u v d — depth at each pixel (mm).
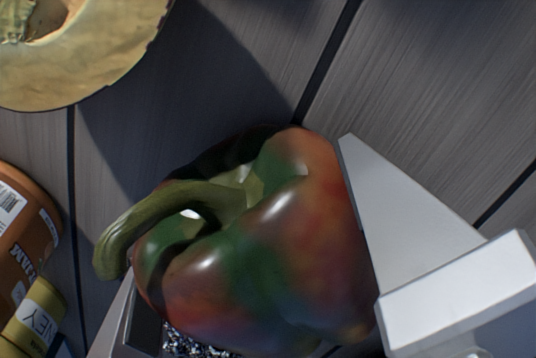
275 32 124
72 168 188
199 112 151
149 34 93
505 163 136
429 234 66
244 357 291
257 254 101
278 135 117
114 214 204
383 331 57
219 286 101
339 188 104
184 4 123
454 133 134
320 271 101
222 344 115
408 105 131
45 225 196
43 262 201
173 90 147
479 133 131
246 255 102
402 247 68
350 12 114
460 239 61
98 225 215
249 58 132
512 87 116
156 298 110
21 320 249
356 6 113
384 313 58
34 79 109
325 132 146
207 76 140
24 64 106
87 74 105
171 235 121
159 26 91
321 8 115
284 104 141
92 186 193
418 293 56
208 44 131
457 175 145
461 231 62
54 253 249
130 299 125
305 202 98
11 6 93
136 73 144
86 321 316
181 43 133
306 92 136
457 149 137
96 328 321
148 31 93
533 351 58
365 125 140
